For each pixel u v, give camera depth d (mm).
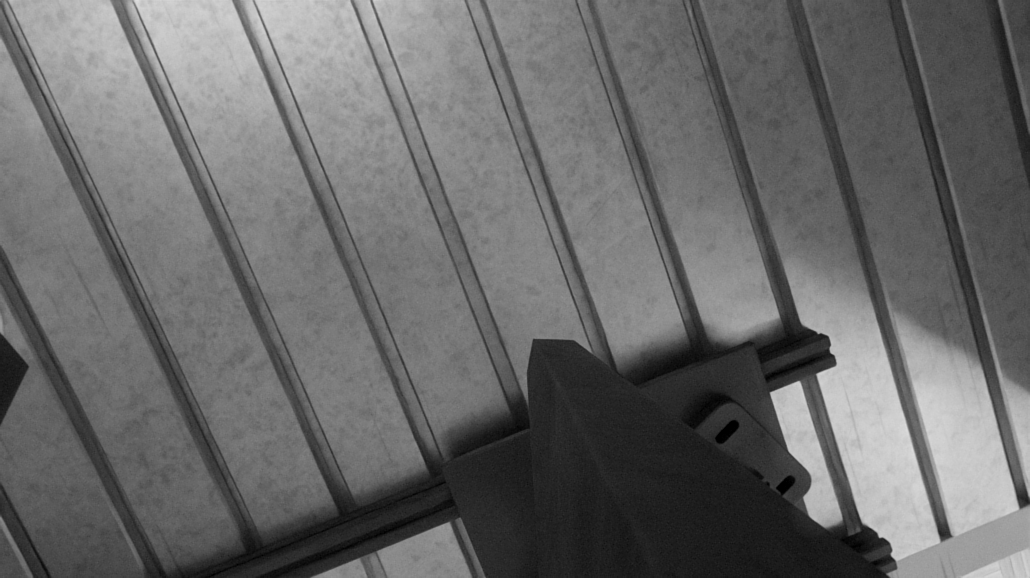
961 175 406
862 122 395
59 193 355
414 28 362
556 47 371
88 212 359
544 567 88
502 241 383
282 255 371
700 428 371
